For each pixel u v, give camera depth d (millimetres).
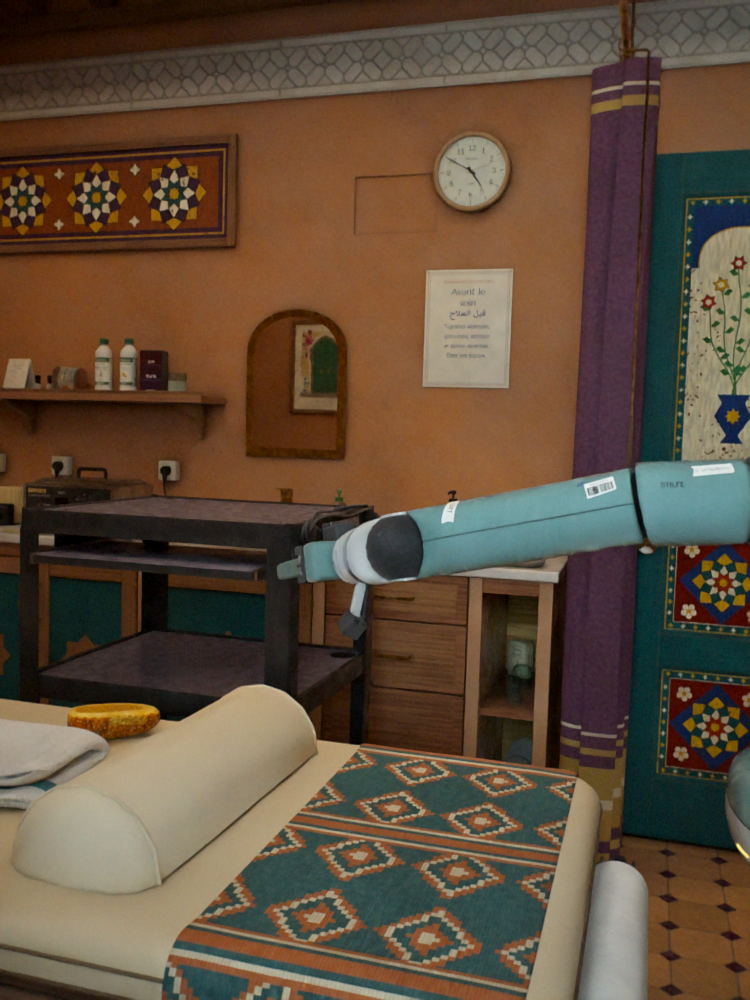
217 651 2443
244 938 969
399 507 3301
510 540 979
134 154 3507
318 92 3287
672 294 2830
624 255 2474
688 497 917
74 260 3619
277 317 3370
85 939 984
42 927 1002
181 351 3509
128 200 3525
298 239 3352
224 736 1335
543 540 968
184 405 3346
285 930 993
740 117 2911
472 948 970
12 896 1049
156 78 3470
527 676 3077
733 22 2898
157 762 1199
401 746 2778
